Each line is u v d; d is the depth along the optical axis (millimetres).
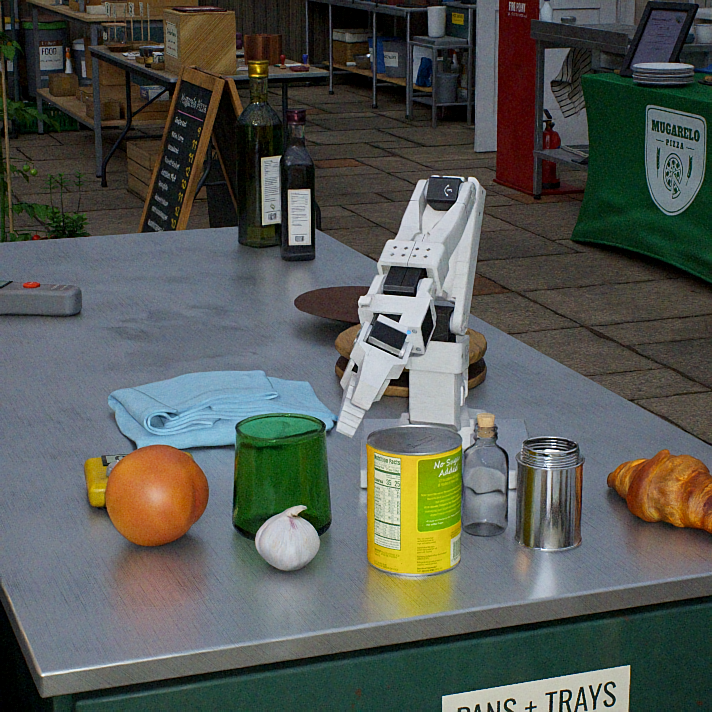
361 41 13681
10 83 12978
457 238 1520
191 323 2168
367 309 1439
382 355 1374
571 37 8285
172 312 2226
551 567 1378
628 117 7313
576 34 8233
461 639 1308
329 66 13519
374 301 1444
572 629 1334
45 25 12934
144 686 1233
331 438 1708
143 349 2045
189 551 1415
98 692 1223
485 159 10232
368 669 1282
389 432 1391
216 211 7998
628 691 1366
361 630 1271
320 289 2226
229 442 1680
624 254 7526
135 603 1312
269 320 2182
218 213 7968
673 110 6946
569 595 1326
